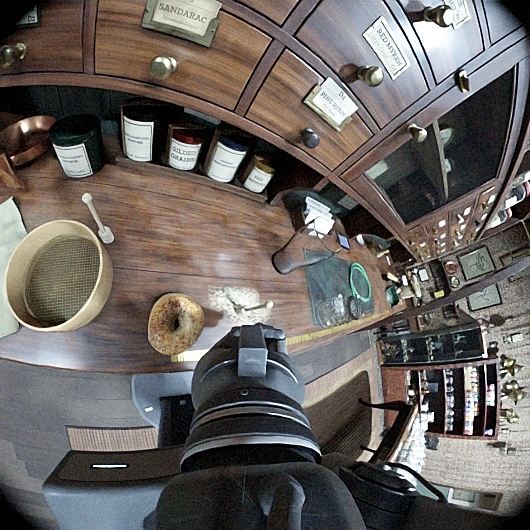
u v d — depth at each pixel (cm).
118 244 20.8
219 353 9.3
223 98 13.1
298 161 34.6
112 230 20.7
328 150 21.2
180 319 21.7
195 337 21.1
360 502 5.1
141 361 17.7
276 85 12.2
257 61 9.5
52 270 13.0
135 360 17.2
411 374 178.9
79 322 12.8
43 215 12.8
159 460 9.5
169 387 60.1
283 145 20.4
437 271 177.5
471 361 102.1
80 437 31.3
